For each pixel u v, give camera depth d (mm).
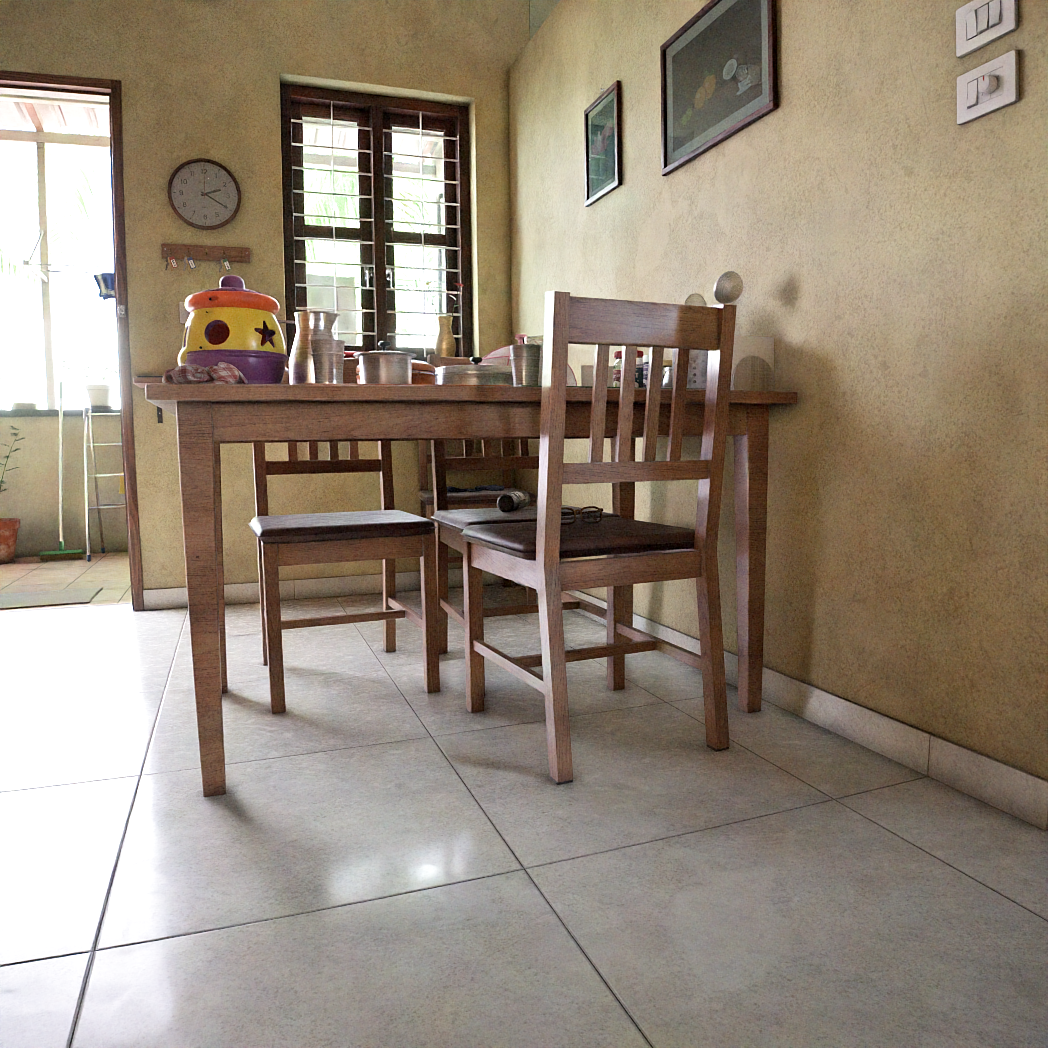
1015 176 1254
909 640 1526
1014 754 1313
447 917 1066
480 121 3465
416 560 3542
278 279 3227
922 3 1397
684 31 2122
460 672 2248
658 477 1569
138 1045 818
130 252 3020
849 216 1615
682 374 1547
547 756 1630
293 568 3354
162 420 3114
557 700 1494
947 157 1377
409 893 1126
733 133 1954
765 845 1245
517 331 3532
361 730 1792
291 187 3299
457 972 949
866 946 978
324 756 1640
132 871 1179
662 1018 863
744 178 1939
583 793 1452
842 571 1694
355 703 1983
